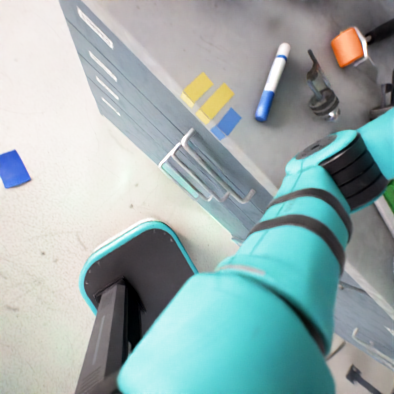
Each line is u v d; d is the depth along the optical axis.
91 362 0.500
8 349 1.030
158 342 0.115
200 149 0.514
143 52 0.332
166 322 0.126
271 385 0.095
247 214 0.662
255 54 0.375
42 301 1.069
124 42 0.346
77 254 1.113
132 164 1.190
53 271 1.084
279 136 0.385
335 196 0.221
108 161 1.158
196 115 0.373
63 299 1.093
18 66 1.058
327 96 0.371
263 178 0.387
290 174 0.288
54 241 1.087
